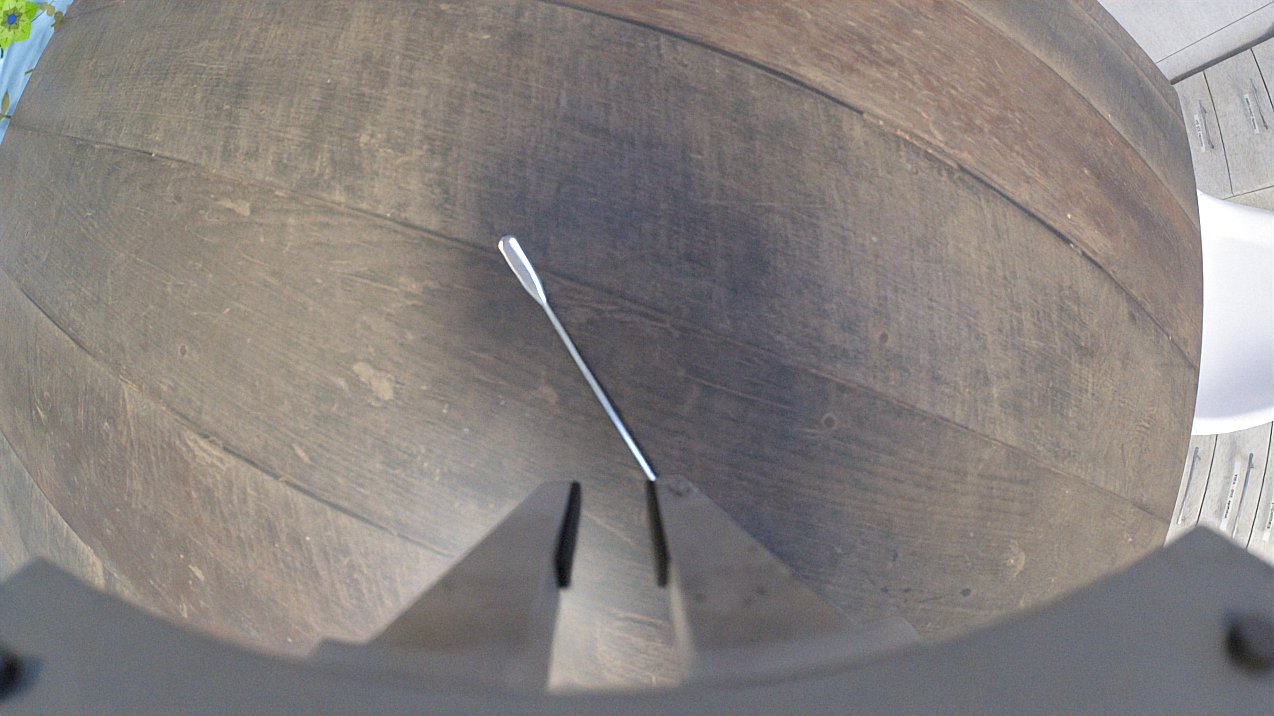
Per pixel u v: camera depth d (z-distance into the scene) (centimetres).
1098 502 19.0
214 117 15.7
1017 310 18.5
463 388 16.7
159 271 15.5
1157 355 19.6
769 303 17.5
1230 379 34.9
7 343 13.8
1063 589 18.8
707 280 17.3
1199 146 70.2
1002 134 18.5
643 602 17.1
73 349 14.8
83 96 14.4
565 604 16.9
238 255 15.9
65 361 14.7
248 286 16.0
